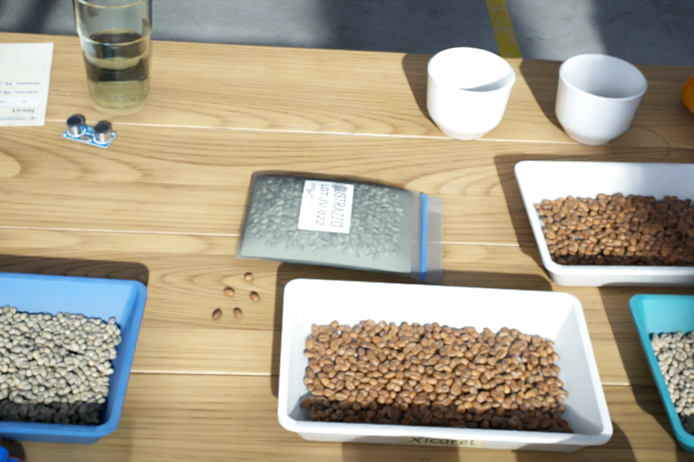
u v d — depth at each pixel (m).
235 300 0.880
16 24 2.950
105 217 0.946
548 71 1.192
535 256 0.951
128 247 0.919
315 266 0.919
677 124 1.130
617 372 0.851
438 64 1.076
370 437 0.762
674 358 0.856
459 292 0.856
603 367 0.854
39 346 0.811
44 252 0.906
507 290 0.862
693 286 0.929
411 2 3.222
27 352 0.801
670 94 1.174
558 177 1.002
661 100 1.163
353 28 3.078
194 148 1.034
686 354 0.857
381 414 0.786
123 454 0.755
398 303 0.857
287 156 1.036
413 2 3.223
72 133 1.026
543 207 0.992
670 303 0.869
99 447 0.758
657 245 0.952
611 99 1.033
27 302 0.837
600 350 0.868
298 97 1.115
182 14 3.063
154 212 0.957
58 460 0.747
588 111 1.047
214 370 0.820
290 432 0.780
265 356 0.835
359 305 0.857
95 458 0.751
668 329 0.877
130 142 1.033
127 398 0.793
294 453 0.766
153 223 0.945
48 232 0.926
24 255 0.902
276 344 0.846
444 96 1.037
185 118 1.071
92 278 0.836
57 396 0.774
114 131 1.045
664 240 0.963
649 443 0.799
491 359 0.833
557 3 3.286
